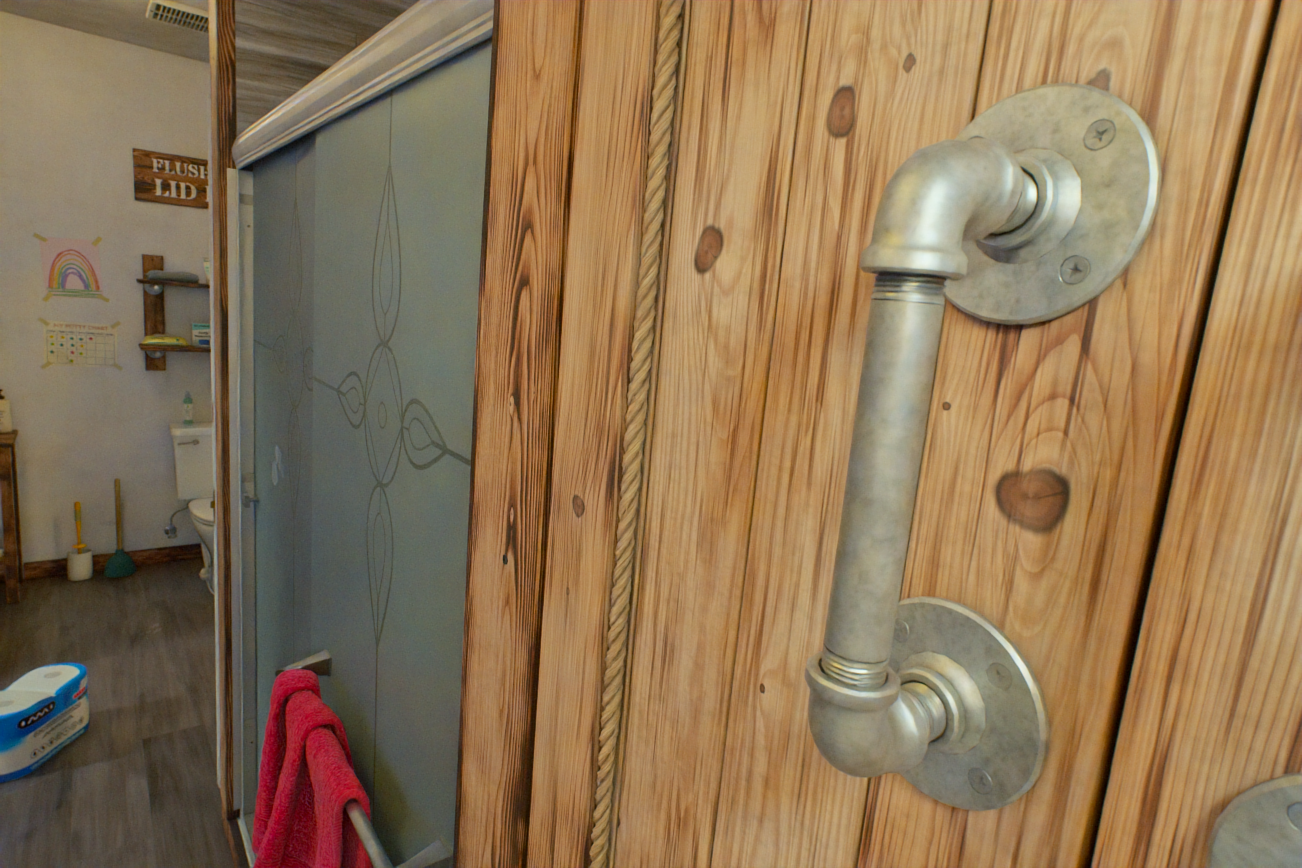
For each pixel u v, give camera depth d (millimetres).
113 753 2393
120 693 2722
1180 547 220
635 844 454
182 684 2814
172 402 3826
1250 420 206
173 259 3712
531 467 558
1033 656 256
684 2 390
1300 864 198
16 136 3282
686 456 402
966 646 270
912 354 211
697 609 399
